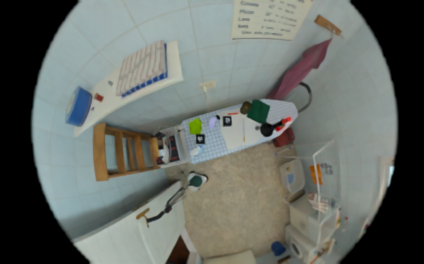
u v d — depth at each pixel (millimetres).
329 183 830
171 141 720
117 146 687
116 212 453
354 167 463
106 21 117
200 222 1351
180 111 952
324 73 714
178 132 813
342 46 340
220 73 615
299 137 1462
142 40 263
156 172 1318
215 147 809
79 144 352
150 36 264
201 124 829
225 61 523
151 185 1091
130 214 440
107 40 178
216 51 442
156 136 614
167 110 853
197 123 829
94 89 291
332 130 798
